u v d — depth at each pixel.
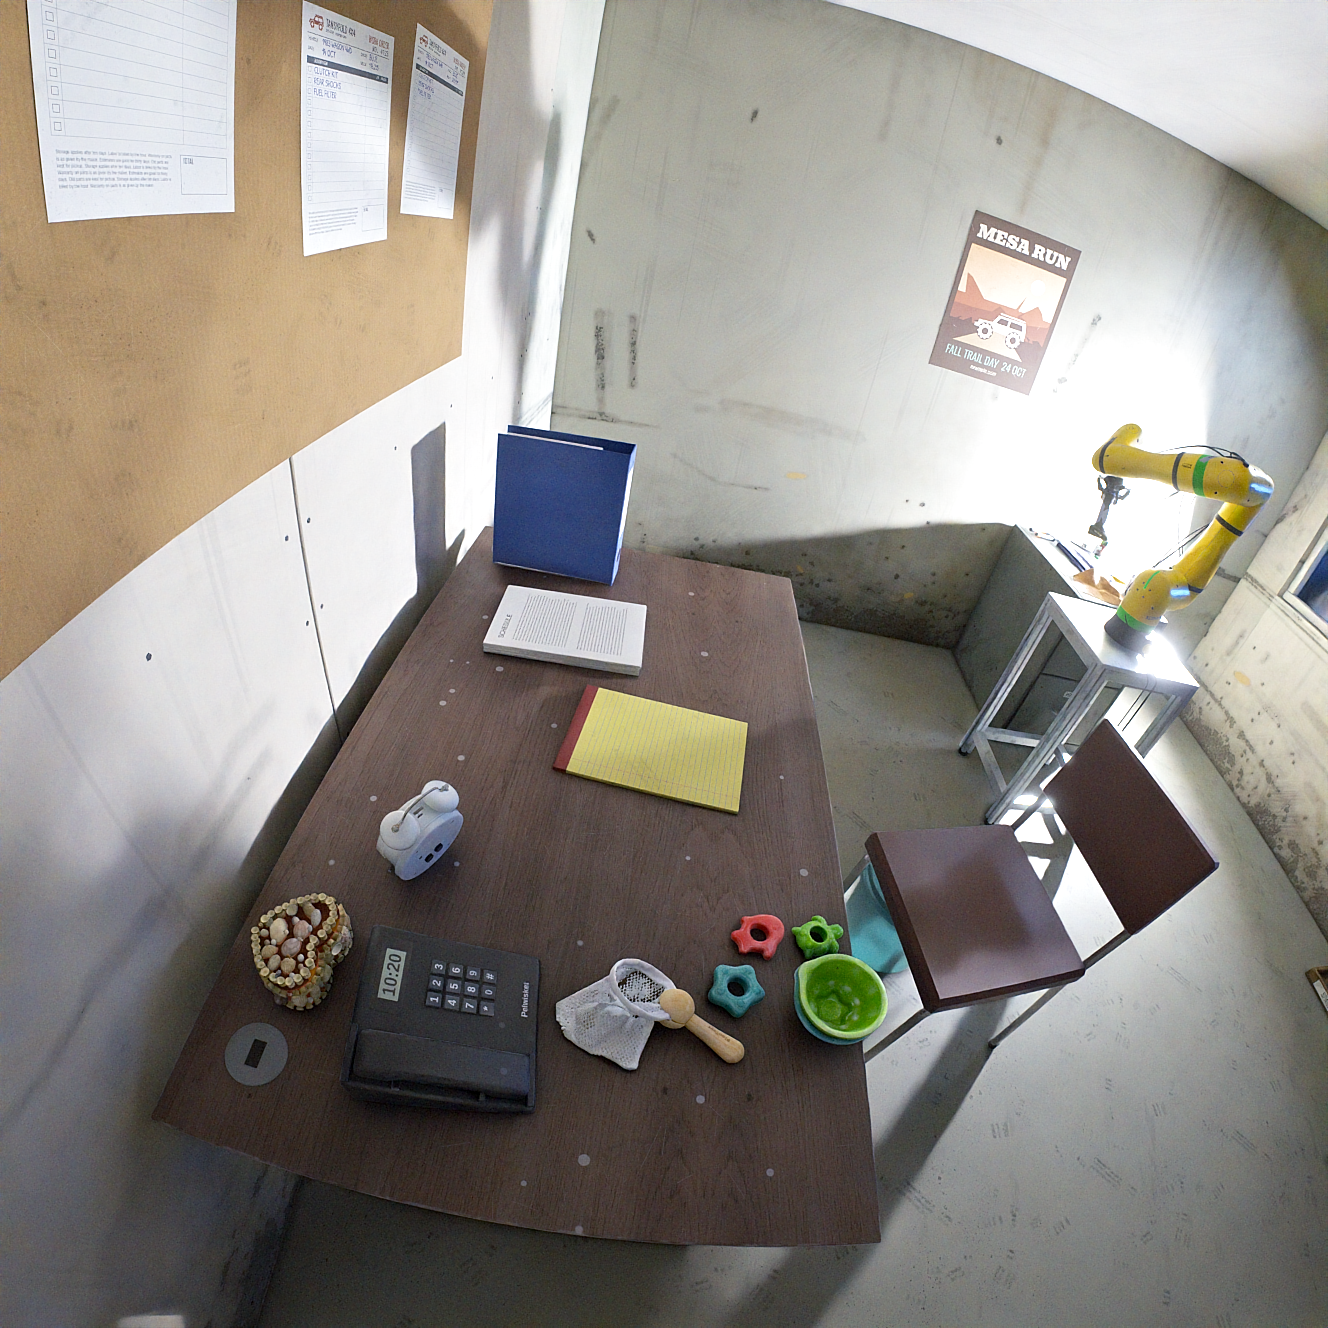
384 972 0.602
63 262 0.292
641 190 1.827
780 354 2.152
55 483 0.344
